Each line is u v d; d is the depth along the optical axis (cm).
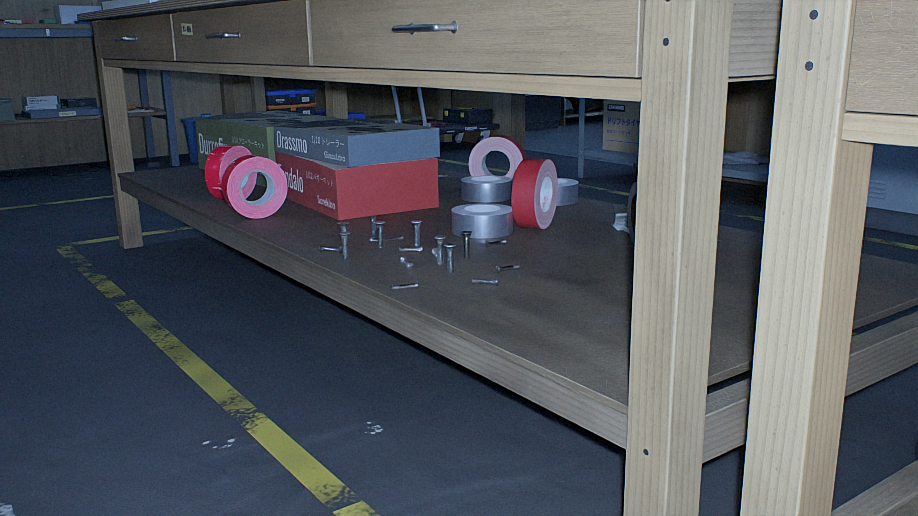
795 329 71.9
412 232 175.4
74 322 198.5
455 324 118.2
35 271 244.1
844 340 73.4
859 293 129.6
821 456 75.2
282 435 139.7
